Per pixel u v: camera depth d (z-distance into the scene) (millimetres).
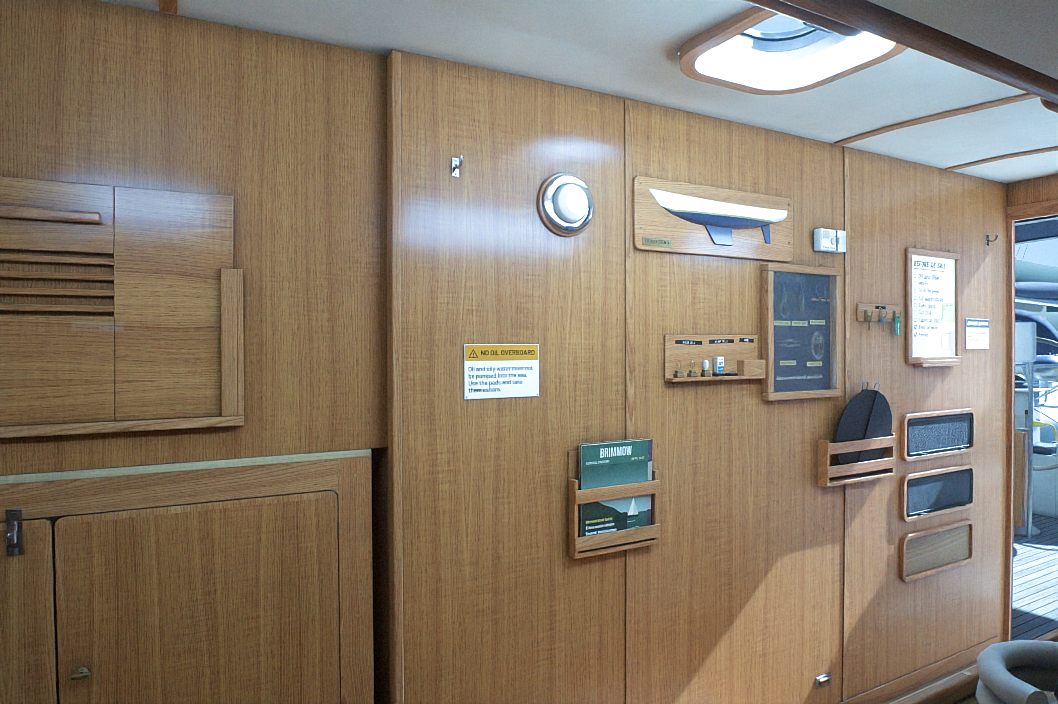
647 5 1252
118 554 1254
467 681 1556
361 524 1477
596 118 1725
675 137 1851
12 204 1161
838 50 1506
